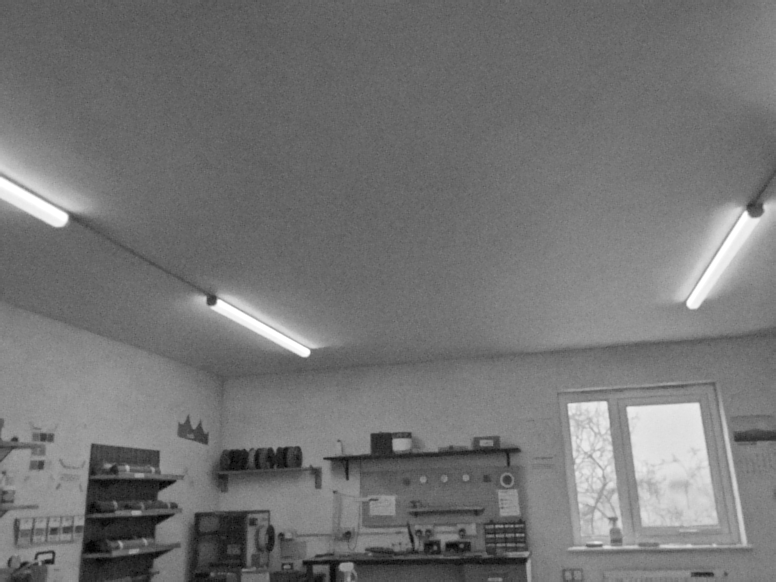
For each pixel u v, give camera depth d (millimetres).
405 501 5539
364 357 5601
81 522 4194
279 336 4643
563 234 3092
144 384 5032
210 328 4518
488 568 4706
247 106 2013
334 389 5968
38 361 4015
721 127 2221
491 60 1839
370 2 1610
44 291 3641
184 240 3010
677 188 2660
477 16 1669
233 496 5917
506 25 1704
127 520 4658
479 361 5739
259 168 2387
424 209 2773
